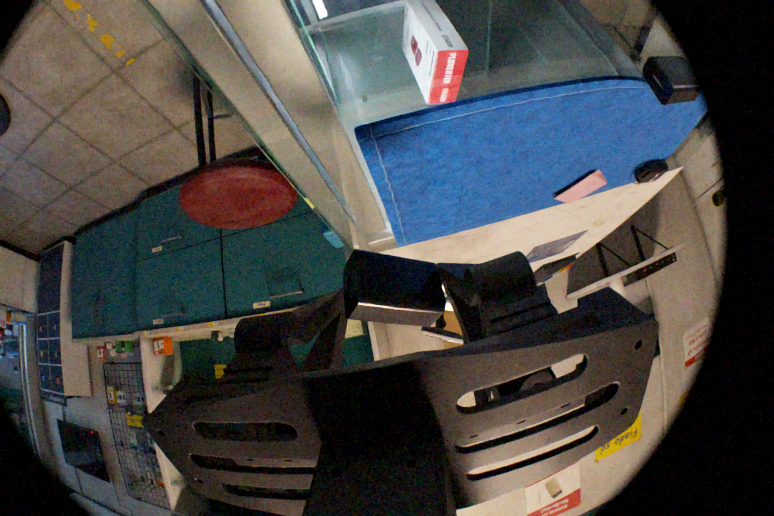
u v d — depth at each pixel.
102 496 1.516
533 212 0.386
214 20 0.116
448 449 0.067
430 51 0.295
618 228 1.364
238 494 0.084
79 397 1.706
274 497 0.082
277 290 1.349
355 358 1.518
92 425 1.746
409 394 0.065
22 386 1.910
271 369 0.100
